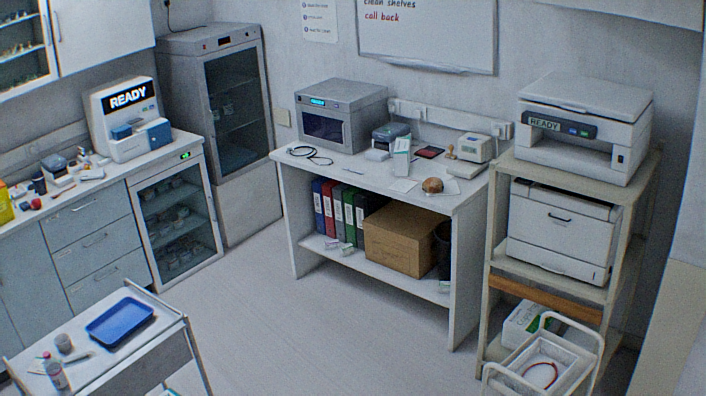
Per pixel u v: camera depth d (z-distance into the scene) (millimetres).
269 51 3750
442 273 3044
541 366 2160
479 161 2799
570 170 2095
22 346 2775
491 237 2353
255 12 3682
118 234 3192
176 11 3727
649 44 2166
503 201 2939
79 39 2903
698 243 1862
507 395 2041
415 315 3261
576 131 1961
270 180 4166
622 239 1948
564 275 2269
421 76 3047
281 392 2769
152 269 3457
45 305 2869
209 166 3734
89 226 3016
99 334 1883
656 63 2181
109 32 3049
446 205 2540
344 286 3552
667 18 1752
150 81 3321
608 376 2669
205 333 3198
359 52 3235
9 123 2960
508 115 2799
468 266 2802
